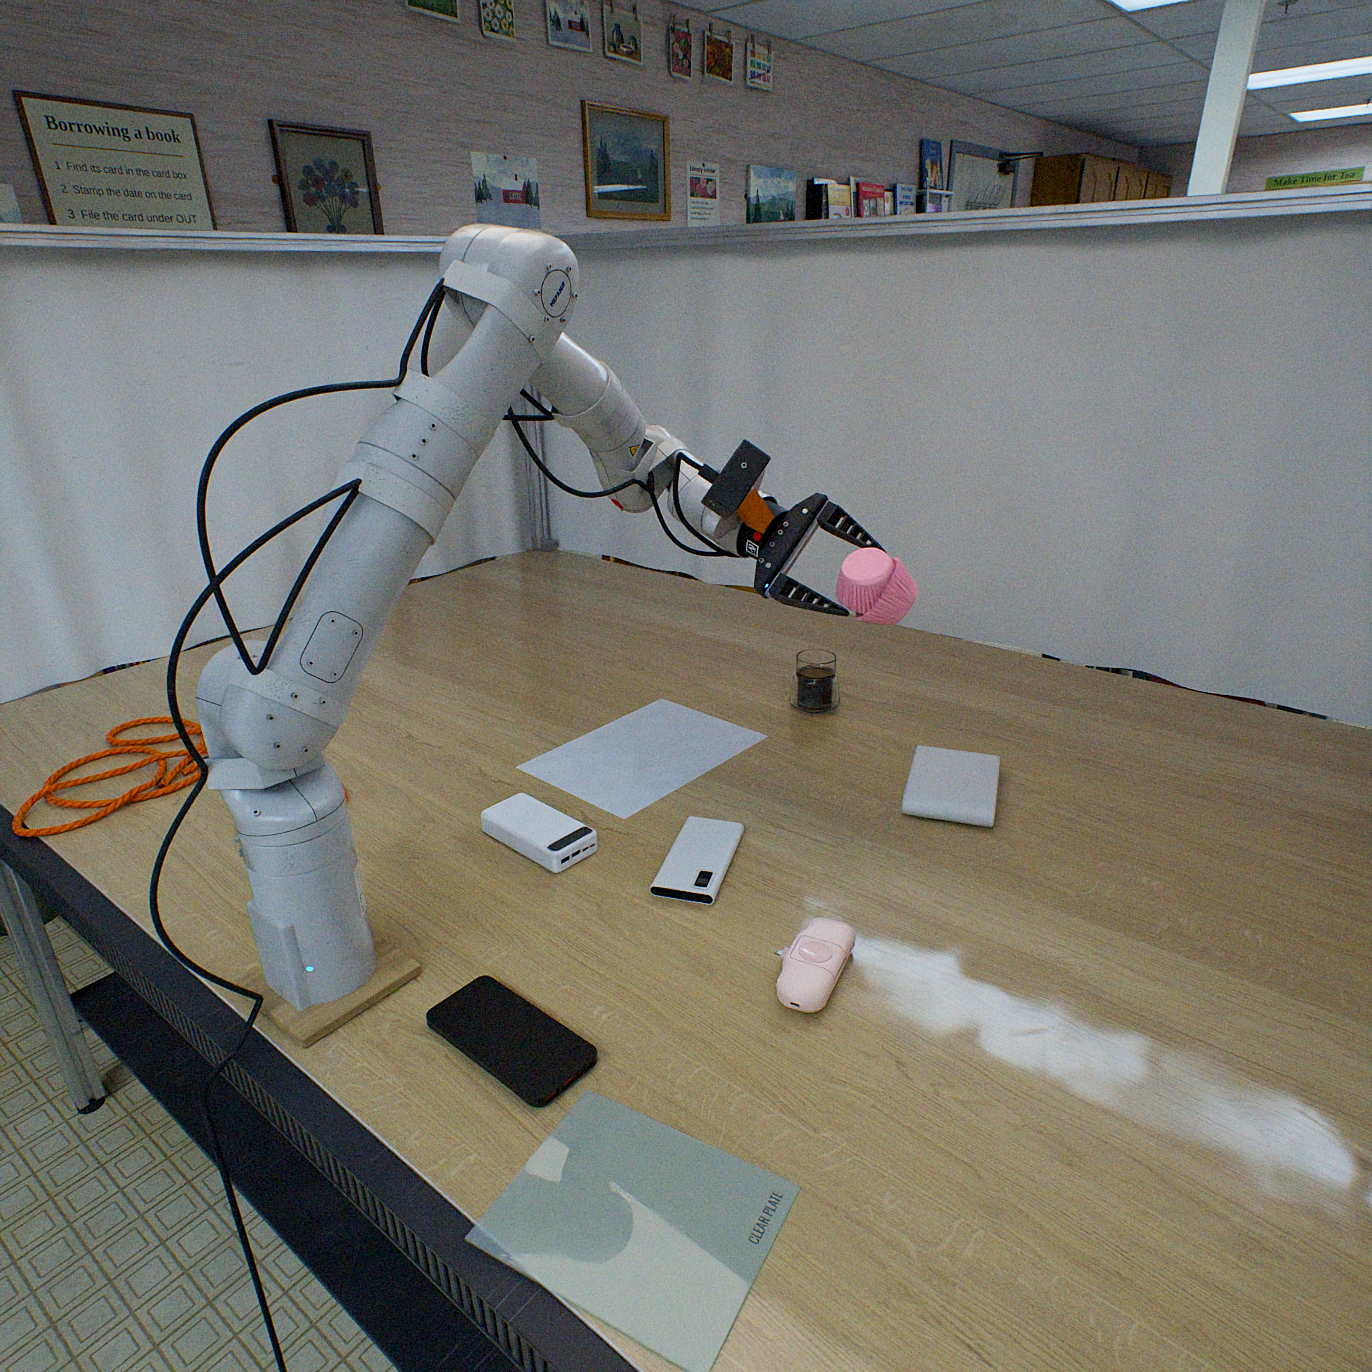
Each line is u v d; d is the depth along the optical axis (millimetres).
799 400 1767
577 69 3167
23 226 1361
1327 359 1248
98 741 1381
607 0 3196
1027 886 1016
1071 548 1542
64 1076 1714
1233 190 7518
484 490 2200
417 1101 763
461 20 2797
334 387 726
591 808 1183
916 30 3866
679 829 1134
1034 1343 584
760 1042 816
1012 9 3603
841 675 1559
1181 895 996
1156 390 1386
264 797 785
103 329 1507
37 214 2113
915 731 1365
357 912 852
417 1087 776
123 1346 1362
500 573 2137
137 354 1559
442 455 767
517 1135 731
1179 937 934
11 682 1521
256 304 1686
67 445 1516
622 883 1035
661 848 1097
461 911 994
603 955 925
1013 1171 694
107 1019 1638
